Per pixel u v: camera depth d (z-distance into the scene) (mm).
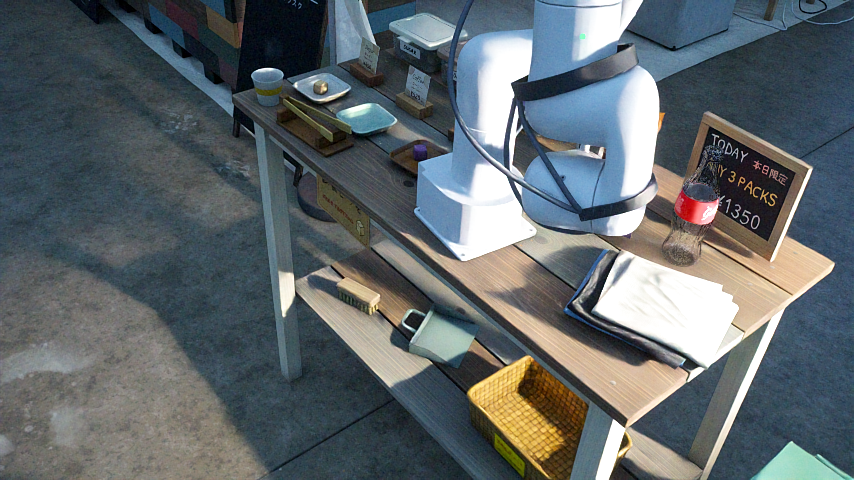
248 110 1329
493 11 3584
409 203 1130
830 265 1060
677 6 3220
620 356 907
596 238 1084
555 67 704
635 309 954
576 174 753
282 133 1269
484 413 1312
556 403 1413
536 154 1253
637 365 897
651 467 1335
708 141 1069
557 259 1044
